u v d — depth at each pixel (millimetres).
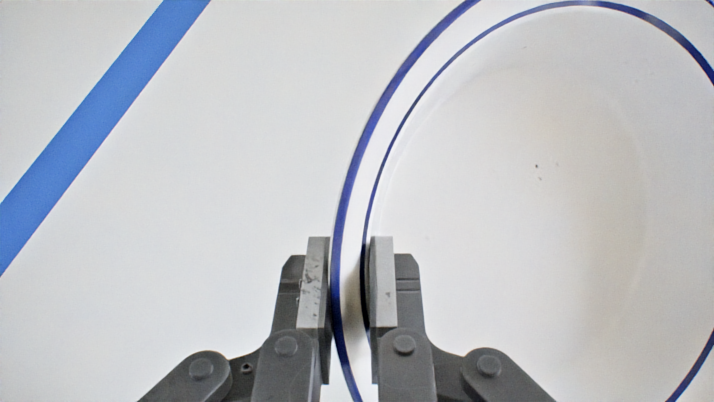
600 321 242
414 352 134
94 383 332
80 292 351
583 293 238
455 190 209
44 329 342
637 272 245
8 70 409
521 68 209
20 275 354
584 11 184
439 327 214
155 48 419
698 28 196
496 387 126
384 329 142
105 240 364
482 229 215
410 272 162
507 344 227
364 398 163
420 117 186
